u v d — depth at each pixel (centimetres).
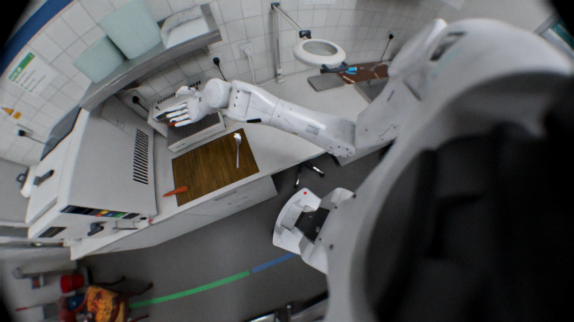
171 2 30.6
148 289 107.0
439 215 6.6
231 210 117.3
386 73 95.1
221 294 117.1
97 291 70.0
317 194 152.5
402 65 12.7
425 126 7.2
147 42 29.6
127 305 77.5
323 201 42.3
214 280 121.6
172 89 62.8
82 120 30.4
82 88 33.3
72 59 23.1
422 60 10.7
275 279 123.9
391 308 5.0
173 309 107.3
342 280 8.5
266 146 70.0
